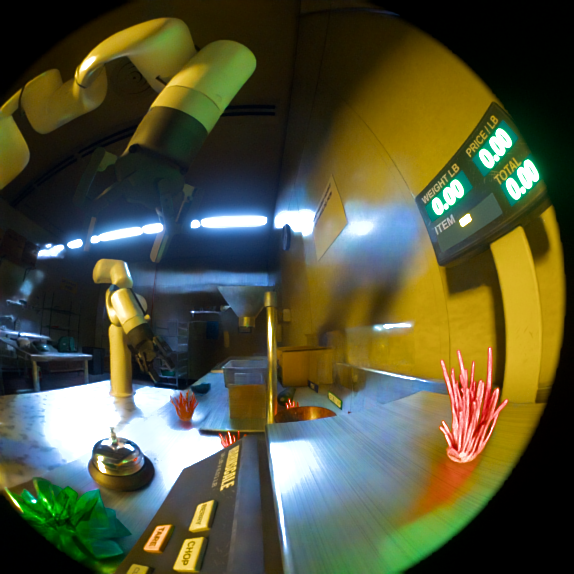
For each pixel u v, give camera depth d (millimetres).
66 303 3341
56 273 2993
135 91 863
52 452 140
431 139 189
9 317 1513
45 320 2624
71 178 1641
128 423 394
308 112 858
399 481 53
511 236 52
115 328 649
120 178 136
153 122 113
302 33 379
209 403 579
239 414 430
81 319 3864
